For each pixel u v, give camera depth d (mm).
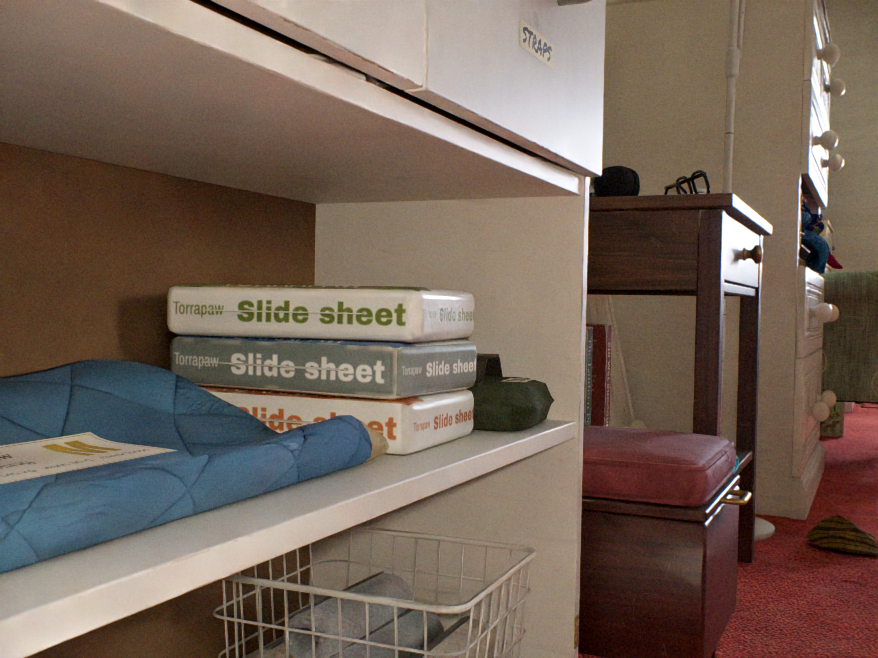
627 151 2324
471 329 881
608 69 2340
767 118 2188
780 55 2174
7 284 753
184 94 561
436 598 1073
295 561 1140
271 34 571
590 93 977
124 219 867
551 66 860
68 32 435
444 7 651
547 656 1043
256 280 1053
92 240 833
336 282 1148
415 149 741
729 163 2105
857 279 2865
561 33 885
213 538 485
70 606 386
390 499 638
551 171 927
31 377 662
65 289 807
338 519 577
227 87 540
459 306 846
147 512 458
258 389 818
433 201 1093
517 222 1051
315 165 836
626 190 1424
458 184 946
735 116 2217
